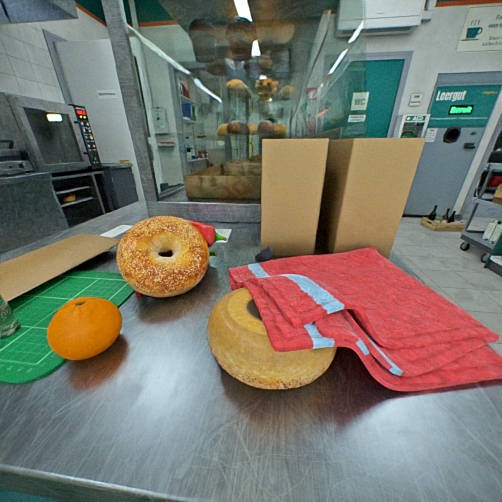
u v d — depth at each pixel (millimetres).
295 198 354
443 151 3177
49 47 2279
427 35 2693
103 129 2638
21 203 1531
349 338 160
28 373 194
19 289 277
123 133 2630
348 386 186
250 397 178
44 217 1686
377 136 3211
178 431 157
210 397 178
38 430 158
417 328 223
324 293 196
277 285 220
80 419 164
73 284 319
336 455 145
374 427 159
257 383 161
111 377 194
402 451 146
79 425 161
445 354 200
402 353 200
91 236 413
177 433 156
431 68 2820
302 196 351
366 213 351
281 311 188
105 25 2971
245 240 472
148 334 238
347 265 337
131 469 139
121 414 167
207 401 175
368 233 365
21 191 1528
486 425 160
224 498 127
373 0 2472
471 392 181
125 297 291
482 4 2529
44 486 142
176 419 164
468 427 159
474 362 197
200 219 589
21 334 235
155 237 290
